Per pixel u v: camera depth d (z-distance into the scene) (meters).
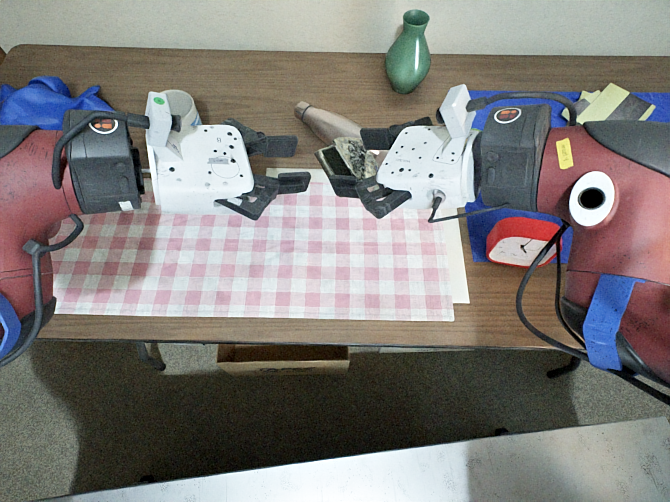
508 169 0.383
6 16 1.004
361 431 1.317
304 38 1.035
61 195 0.377
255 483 0.628
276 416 1.337
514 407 1.354
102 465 1.270
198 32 1.027
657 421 0.673
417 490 0.625
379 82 0.994
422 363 1.417
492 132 0.373
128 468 1.267
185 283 0.749
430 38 1.029
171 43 1.056
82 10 0.984
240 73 1.004
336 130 0.838
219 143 0.452
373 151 0.810
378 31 1.015
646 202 0.323
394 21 0.991
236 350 1.428
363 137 0.538
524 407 1.355
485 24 0.995
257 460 1.279
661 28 1.001
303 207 0.827
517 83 0.995
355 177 0.474
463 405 1.356
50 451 1.287
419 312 0.728
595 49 1.052
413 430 1.319
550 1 0.944
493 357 1.429
